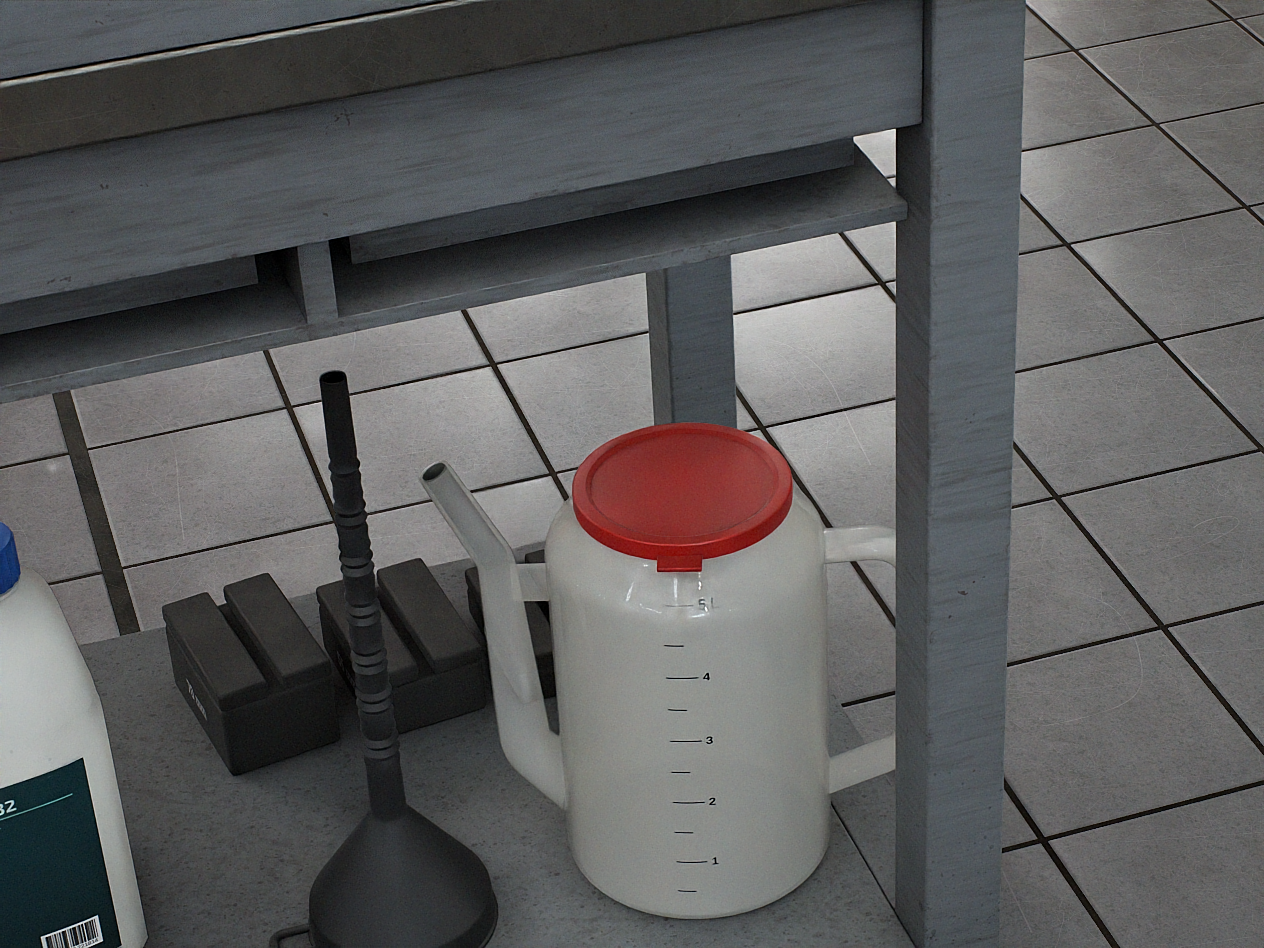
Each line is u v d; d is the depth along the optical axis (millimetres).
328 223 1330
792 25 1351
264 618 1916
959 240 1434
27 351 1371
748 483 1659
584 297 2716
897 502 1570
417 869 1705
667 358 1996
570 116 1340
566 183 1358
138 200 1294
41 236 1288
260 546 2393
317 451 2513
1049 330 2619
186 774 1891
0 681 1594
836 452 2466
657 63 1339
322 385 1536
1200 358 2564
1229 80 3031
